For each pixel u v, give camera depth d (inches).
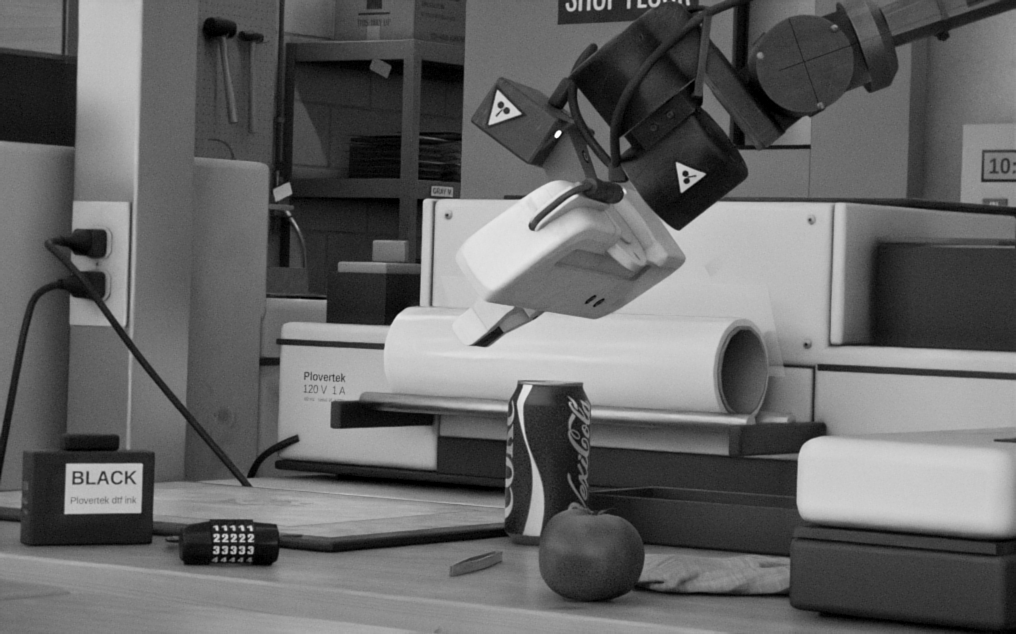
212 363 114.54
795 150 181.17
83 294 104.79
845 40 64.64
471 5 199.24
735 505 84.48
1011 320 94.24
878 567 66.88
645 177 65.04
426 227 105.77
